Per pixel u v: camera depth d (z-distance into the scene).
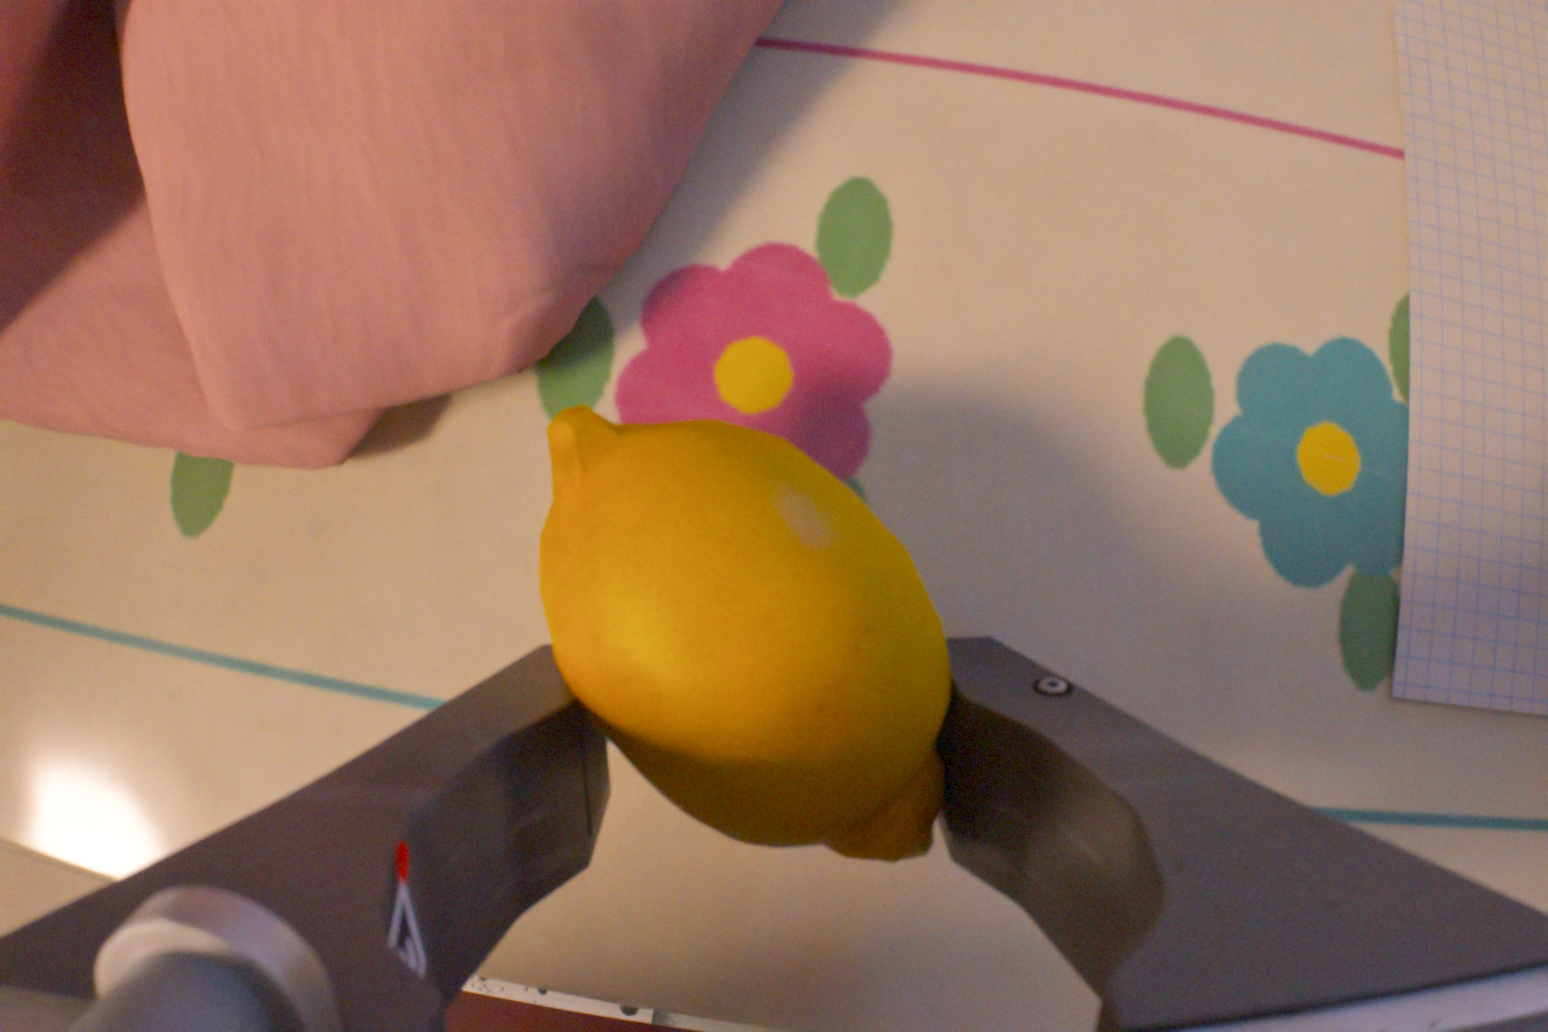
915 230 0.156
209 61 0.123
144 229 0.150
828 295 0.155
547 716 0.109
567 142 0.132
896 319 0.154
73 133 0.154
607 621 0.103
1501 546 0.145
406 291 0.131
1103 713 0.105
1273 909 0.067
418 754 0.098
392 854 0.079
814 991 0.138
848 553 0.106
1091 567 0.147
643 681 0.102
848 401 0.152
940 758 0.125
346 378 0.132
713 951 0.140
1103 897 0.089
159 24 0.123
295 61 0.121
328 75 0.122
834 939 0.140
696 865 0.142
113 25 0.154
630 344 0.155
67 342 0.144
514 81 0.125
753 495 0.105
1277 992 0.058
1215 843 0.077
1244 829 0.079
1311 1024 0.055
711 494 0.105
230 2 0.119
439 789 0.090
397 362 0.134
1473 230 0.154
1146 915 0.076
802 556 0.103
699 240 0.157
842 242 0.156
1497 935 0.059
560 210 0.134
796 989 0.139
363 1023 0.057
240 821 0.082
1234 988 0.059
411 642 0.148
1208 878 0.072
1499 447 0.148
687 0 0.132
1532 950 0.057
